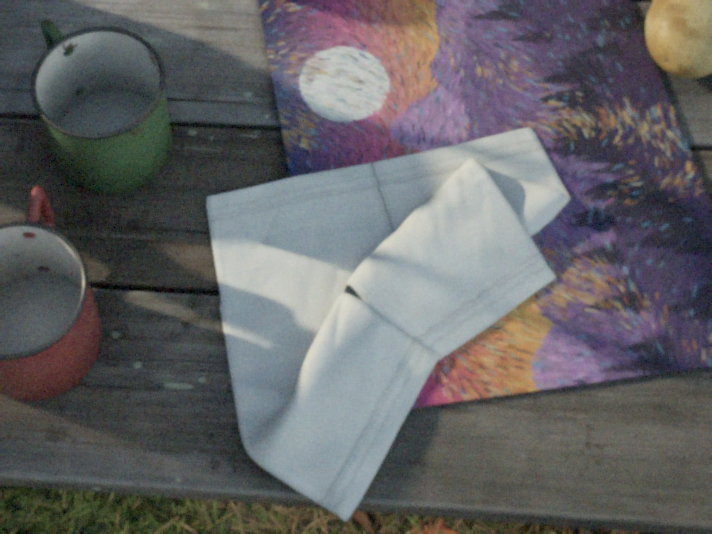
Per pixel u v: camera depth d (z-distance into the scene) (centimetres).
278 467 69.1
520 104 83.1
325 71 85.3
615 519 67.9
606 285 75.3
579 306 74.6
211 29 88.3
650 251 76.5
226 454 70.9
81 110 84.1
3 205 80.9
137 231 79.3
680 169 79.7
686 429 70.4
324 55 86.1
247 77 85.8
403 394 71.7
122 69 82.5
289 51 86.5
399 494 69.1
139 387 73.4
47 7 90.1
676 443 70.0
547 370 72.5
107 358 74.5
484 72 84.7
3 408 73.0
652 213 78.0
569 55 85.2
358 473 69.5
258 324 75.0
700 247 76.5
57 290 76.6
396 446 70.7
